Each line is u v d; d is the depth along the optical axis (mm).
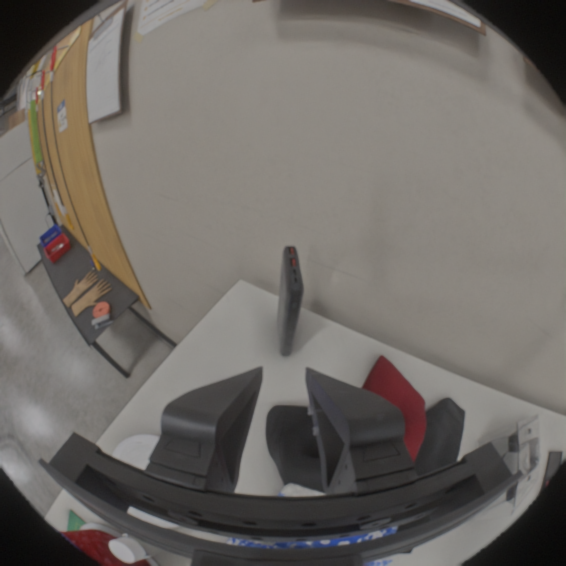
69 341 1123
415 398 246
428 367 289
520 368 231
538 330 183
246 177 310
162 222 491
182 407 64
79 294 905
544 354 185
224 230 403
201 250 478
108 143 411
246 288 382
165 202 439
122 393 983
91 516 88
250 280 456
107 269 1059
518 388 250
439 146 166
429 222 223
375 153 209
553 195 98
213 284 539
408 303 304
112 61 204
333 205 275
